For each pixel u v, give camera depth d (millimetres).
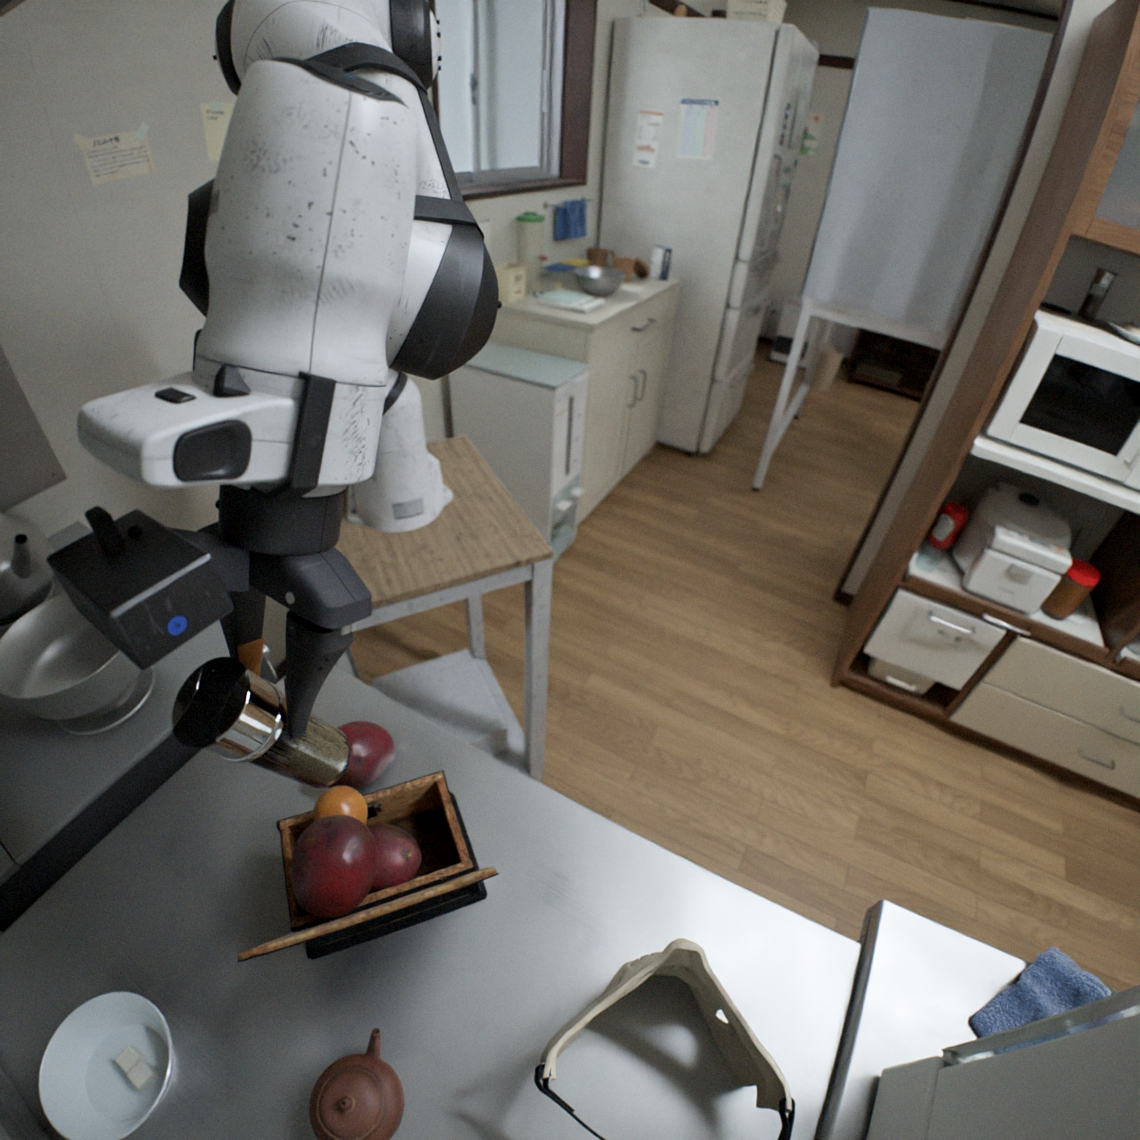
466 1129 390
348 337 227
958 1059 324
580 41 1791
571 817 603
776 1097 365
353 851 428
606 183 2203
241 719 272
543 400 1677
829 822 1415
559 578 2098
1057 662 1296
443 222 316
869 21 1393
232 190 191
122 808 618
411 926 510
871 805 1451
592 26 1741
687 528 2367
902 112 1501
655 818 1420
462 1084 415
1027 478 1480
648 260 2318
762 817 1426
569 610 1975
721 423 2765
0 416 815
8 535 717
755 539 2332
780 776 1517
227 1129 372
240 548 255
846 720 1662
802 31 2932
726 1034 425
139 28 734
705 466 2766
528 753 1306
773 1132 390
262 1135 372
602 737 1598
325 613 257
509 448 1856
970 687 1493
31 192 723
